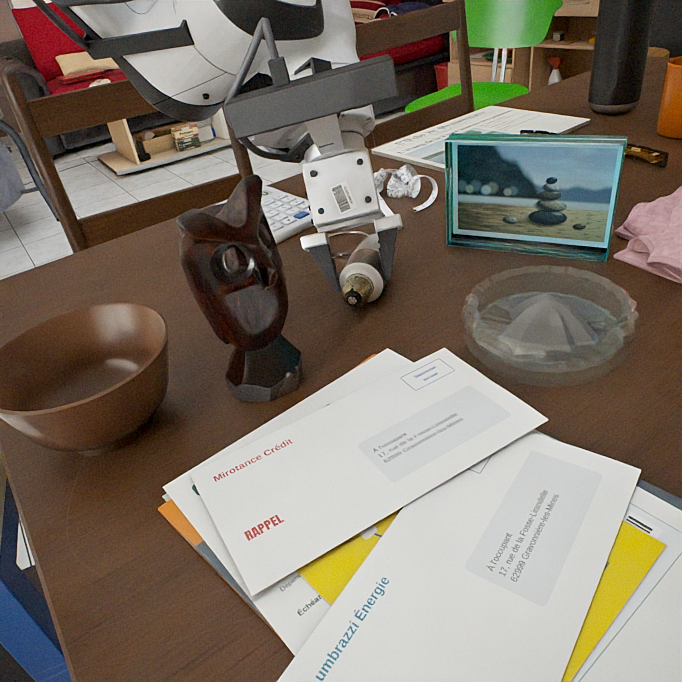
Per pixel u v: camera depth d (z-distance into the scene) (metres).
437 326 0.514
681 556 0.302
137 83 0.525
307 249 0.551
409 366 0.454
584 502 0.334
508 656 0.270
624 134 0.864
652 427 0.386
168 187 3.337
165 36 0.468
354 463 0.379
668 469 0.356
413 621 0.289
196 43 0.467
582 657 0.267
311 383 0.470
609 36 0.883
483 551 0.317
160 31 0.465
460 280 0.575
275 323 0.431
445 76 3.930
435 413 0.407
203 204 1.128
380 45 1.246
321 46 0.504
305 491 0.365
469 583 0.303
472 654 0.273
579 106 1.012
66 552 0.362
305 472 0.379
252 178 0.399
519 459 0.366
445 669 0.269
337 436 0.402
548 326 0.448
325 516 0.346
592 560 0.304
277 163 3.449
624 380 0.426
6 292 0.684
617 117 0.935
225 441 0.427
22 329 0.605
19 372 0.441
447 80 3.940
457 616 0.289
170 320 0.582
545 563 0.306
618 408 0.404
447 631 0.284
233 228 0.376
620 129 0.885
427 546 0.323
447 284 0.571
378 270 0.540
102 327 0.475
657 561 0.302
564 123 0.921
